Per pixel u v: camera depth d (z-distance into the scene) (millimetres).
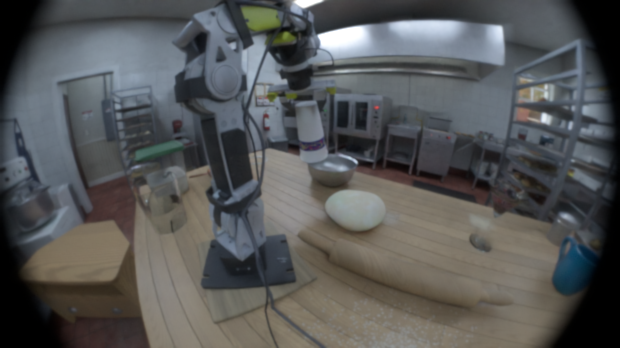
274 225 398
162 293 171
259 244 250
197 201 491
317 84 348
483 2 763
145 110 1771
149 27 1352
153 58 1617
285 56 281
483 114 1983
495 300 97
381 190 578
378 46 2029
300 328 163
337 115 3174
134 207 1544
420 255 279
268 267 265
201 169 765
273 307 182
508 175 593
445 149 2184
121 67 1256
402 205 476
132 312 366
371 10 1957
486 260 198
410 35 1662
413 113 3012
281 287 232
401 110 3172
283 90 364
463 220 350
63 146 736
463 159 2466
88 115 1533
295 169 783
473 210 380
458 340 86
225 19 127
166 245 286
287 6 199
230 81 159
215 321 152
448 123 2444
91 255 332
